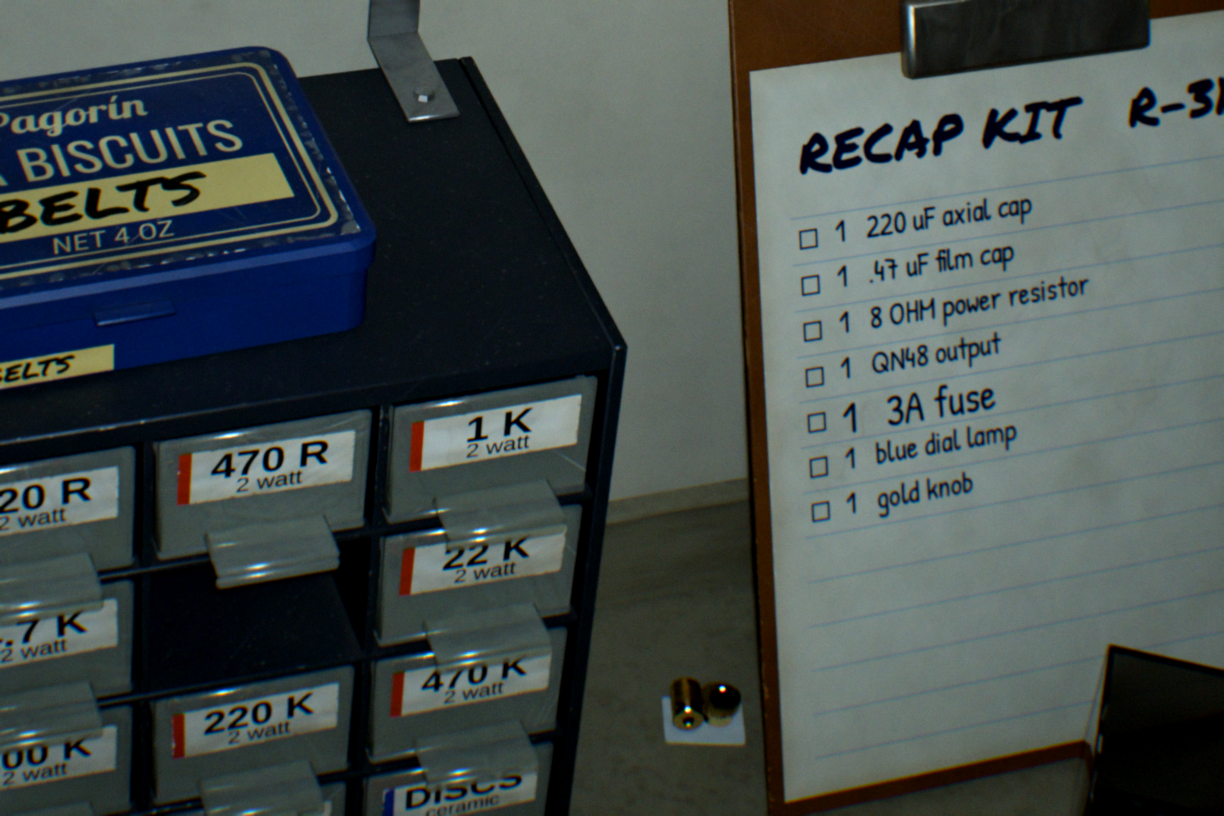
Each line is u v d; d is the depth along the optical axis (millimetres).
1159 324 1207
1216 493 1227
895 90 1156
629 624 1268
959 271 1175
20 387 928
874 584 1183
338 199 957
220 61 1012
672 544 1265
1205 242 1208
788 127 1144
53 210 942
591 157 1157
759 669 1253
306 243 939
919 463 1182
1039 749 1219
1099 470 1208
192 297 929
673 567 1273
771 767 1182
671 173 1174
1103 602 1217
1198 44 1194
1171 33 1190
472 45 1110
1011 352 1188
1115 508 1213
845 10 1146
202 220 944
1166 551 1223
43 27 1048
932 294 1173
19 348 918
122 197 950
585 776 1199
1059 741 1220
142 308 921
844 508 1175
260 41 1080
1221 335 1217
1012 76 1171
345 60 1096
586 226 1175
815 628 1178
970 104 1167
